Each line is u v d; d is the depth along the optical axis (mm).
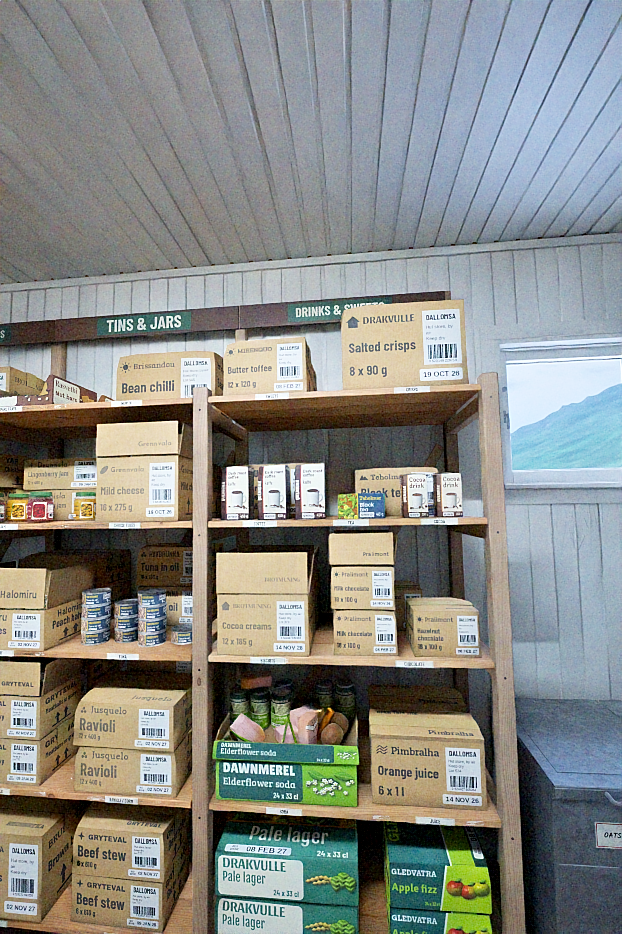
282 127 1152
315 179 1339
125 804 1283
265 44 941
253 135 1175
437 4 868
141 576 1505
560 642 1538
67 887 1292
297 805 1126
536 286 1650
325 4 866
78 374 1850
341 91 1053
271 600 1171
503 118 1141
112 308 1847
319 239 1643
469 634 1123
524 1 864
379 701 1336
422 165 1289
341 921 1088
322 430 1699
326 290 1741
